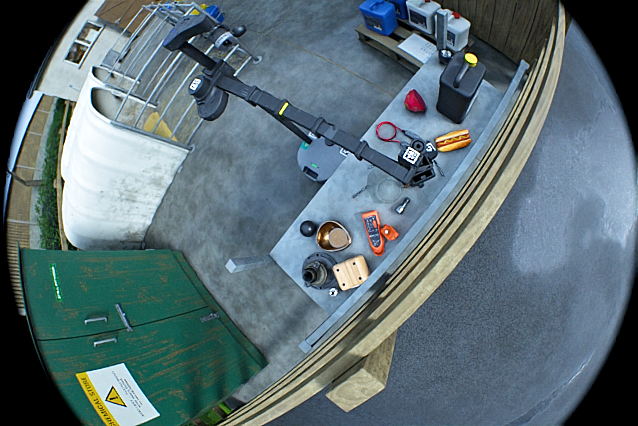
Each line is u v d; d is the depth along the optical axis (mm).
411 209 924
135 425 583
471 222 471
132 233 2369
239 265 866
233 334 1888
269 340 1919
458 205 976
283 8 2132
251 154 2070
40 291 582
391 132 963
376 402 1595
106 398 573
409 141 938
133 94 2239
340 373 539
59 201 1836
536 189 1323
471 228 470
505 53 1327
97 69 2013
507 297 1358
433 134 907
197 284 2079
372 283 695
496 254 1418
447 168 885
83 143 1369
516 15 824
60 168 2103
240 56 2238
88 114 1286
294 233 1070
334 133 655
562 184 1225
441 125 897
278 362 1883
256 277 1984
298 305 1854
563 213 1217
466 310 1459
